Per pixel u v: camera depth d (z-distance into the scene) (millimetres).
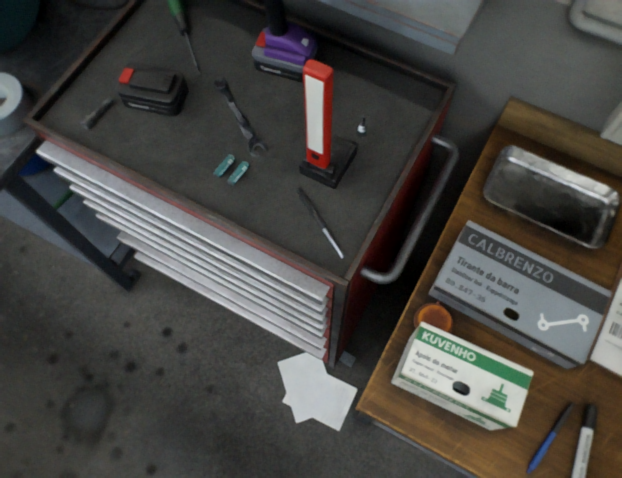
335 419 1711
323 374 1765
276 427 1704
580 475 807
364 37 1062
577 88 911
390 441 1686
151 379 1763
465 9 658
